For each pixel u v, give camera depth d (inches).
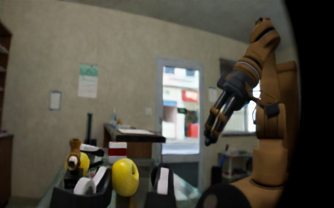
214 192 8.02
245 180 16.97
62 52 95.80
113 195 36.90
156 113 106.08
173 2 95.88
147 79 107.32
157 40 112.08
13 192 81.01
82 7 101.55
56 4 97.65
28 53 90.80
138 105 103.98
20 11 91.69
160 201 9.61
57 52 95.07
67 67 95.67
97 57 100.68
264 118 15.32
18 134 85.18
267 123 14.99
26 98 88.21
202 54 120.28
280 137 14.29
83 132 94.18
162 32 113.71
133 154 32.41
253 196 13.50
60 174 20.53
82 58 98.37
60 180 18.58
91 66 99.19
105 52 102.24
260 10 90.14
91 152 23.61
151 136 33.73
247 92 11.19
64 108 92.94
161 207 9.50
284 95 19.18
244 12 95.36
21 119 86.41
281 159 13.41
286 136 18.38
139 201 31.72
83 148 22.09
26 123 86.90
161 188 11.47
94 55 100.35
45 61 92.85
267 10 88.33
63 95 93.53
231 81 11.48
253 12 93.52
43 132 88.76
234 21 106.29
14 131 84.77
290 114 18.11
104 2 99.70
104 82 100.15
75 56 97.46
